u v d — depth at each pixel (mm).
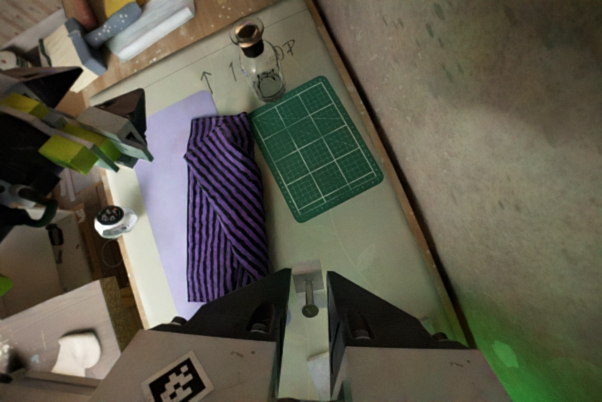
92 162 187
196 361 56
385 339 69
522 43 134
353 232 386
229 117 421
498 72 158
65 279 1317
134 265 425
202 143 406
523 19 128
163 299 414
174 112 437
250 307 84
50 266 1301
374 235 382
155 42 460
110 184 445
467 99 196
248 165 384
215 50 442
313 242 392
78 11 458
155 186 429
